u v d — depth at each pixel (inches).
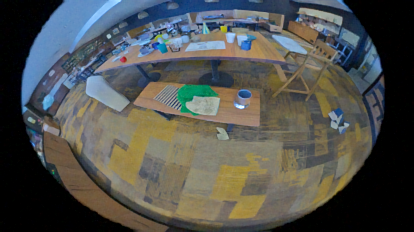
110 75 93.01
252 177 22.77
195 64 71.79
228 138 35.27
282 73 38.17
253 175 23.28
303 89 43.49
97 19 61.08
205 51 25.54
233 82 53.35
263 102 43.30
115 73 92.47
